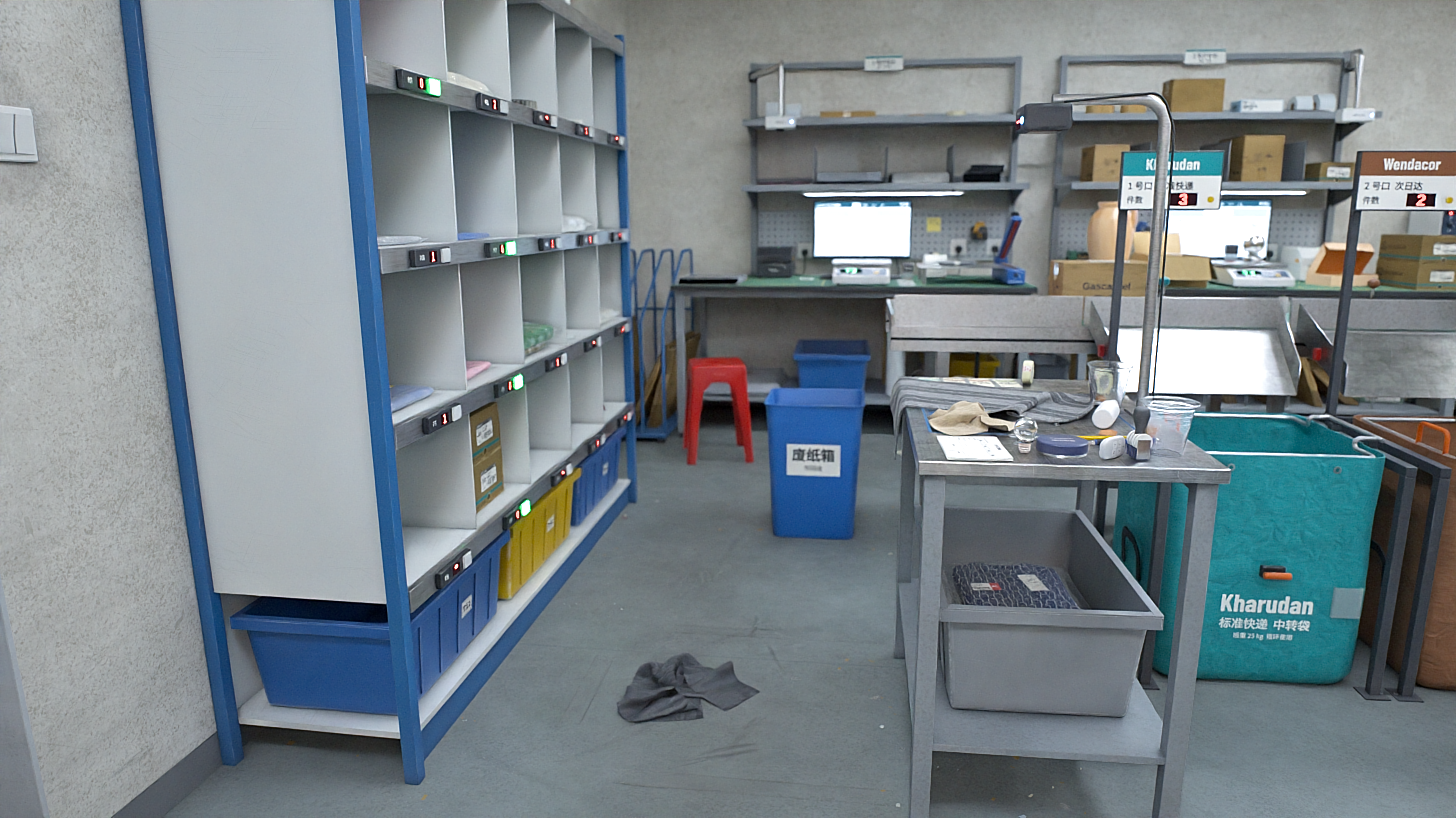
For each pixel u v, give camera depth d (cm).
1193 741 198.9
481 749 199.2
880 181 469.2
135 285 167.4
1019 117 175.0
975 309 288.3
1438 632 212.5
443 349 208.3
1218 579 217.7
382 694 192.2
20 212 143.0
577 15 278.0
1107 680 167.7
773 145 516.1
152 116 165.7
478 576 227.4
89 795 158.3
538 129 269.0
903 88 499.7
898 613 236.6
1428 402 493.2
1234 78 474.4
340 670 191.8
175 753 179.5
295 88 160.7
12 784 148.1
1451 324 268.7
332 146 161.9
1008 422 177.2
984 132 498.3
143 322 169.6
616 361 359.6
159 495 174.6
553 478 263.3
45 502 149.0
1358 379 256.6
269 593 183.5
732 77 511.6
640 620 262.8
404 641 179.6
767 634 253.5
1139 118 447.0
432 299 206.2
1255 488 211.7
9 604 142.4
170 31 161.9
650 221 535.2
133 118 164.9
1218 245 478.3
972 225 506.2
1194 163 243.6
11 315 141.9
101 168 158.8
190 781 183.4
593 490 326.0
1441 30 455.0
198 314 172.8
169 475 177.2
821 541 324.8
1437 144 466.3
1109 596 186.6
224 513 181.1
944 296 288.9
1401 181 236.8
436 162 199.4
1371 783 182.3
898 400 206.1
